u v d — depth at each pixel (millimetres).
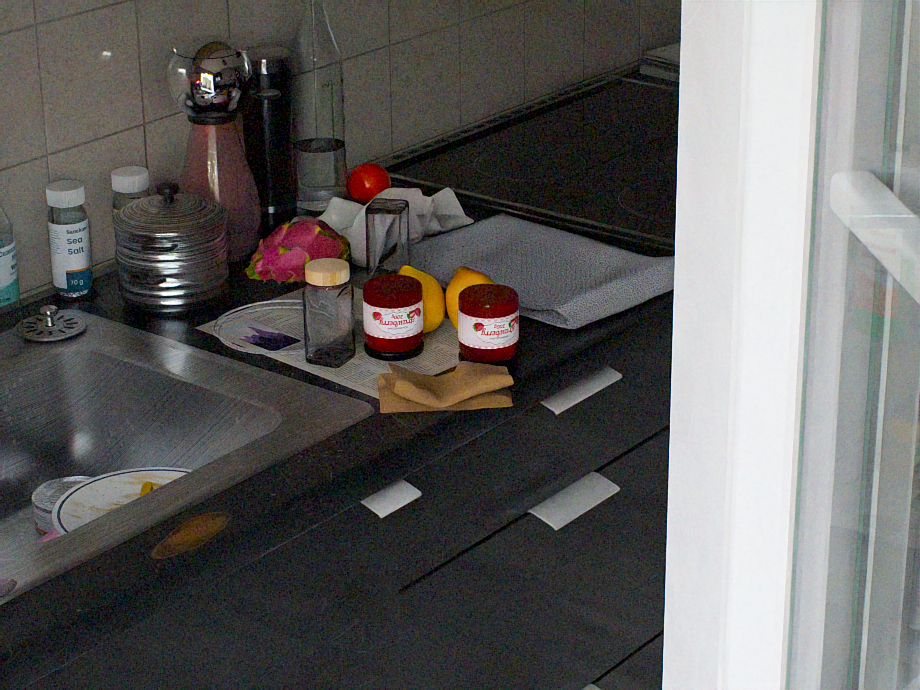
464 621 2317
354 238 2601
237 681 2017
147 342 2355
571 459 2416
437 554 2246
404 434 2128
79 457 2381
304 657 2092
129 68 2528
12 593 1828
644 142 2984
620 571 2565
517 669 2428
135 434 2333
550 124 3071
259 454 2083
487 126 3042
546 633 2461
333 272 2245
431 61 2985
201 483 2025
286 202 2694
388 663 2210
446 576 2269
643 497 2567
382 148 2943
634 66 3400
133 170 2530
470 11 3030
